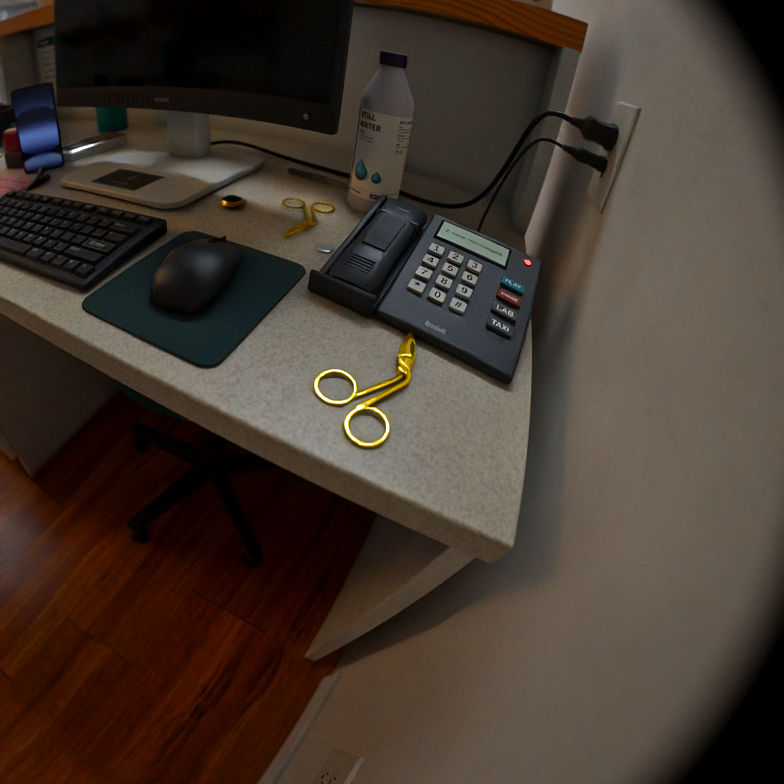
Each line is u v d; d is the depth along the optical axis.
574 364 0.314
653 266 0.197
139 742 0.608
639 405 0.181
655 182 0.202
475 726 0.180
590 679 0.116
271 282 0.386
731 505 0.082
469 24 0.429
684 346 0.146
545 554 0.231
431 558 0.298
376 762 0.267
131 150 0.675
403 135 0.429
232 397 0.292
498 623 0.244
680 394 0.140
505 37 0.421
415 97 0.574
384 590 0.409
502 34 0.422
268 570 0.897
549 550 0.228
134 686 0.697
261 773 0.566
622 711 0.085
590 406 0.254
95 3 0.482
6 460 1.088
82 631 0.776
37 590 0.835
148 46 0.490
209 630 0.795
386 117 0.414
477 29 0.438
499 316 0.324
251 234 0.459
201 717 0.655
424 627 0.402
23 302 0.373
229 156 0.634
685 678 0.067
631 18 0.232
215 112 0.505
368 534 0.930
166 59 0.490
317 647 0.647
